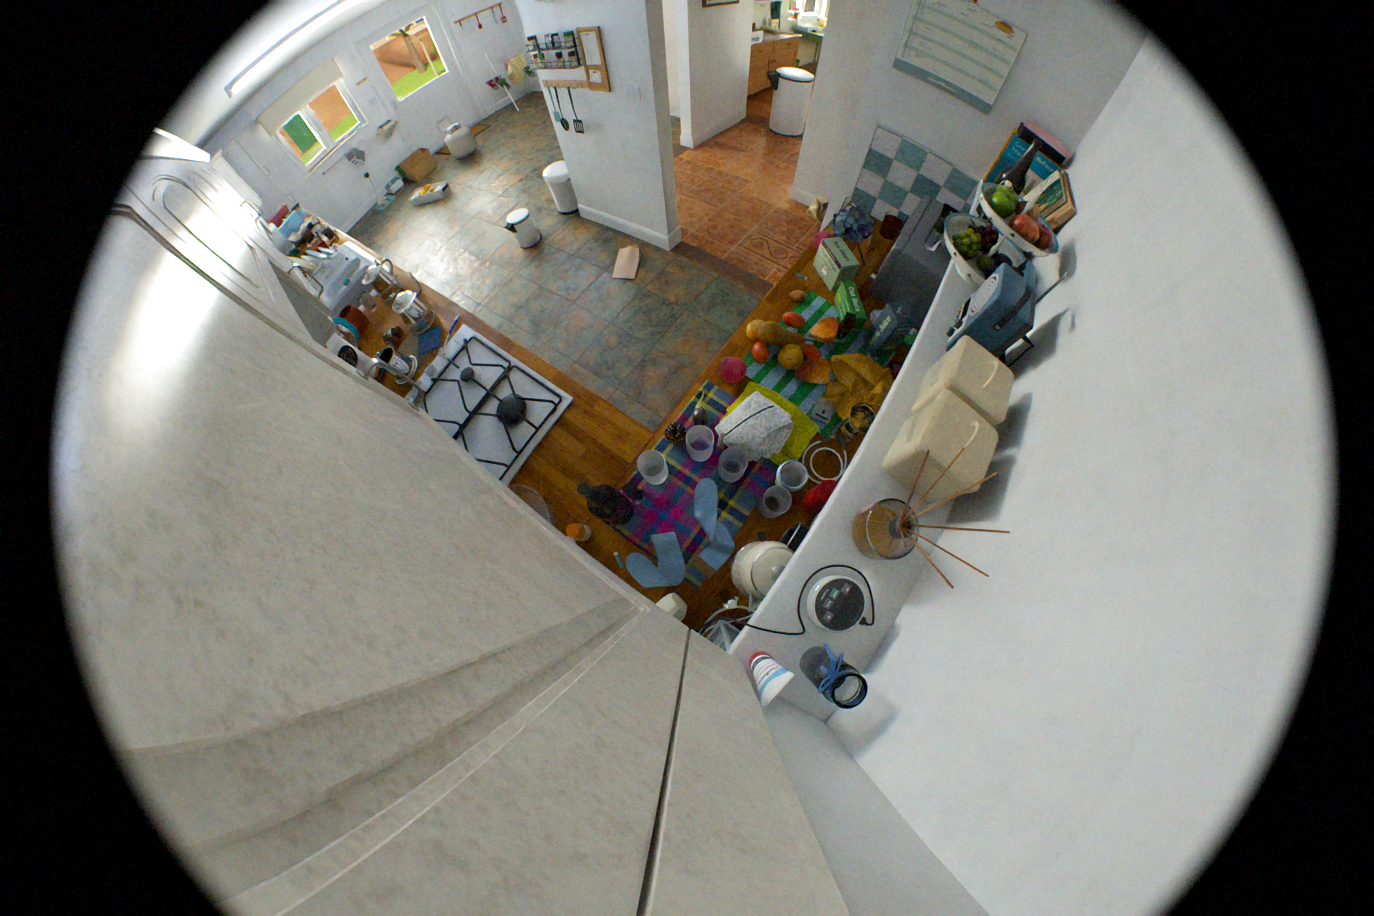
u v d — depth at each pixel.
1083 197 0.395
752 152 2.562
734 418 0.982
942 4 0.286
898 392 0.602
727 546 0.948
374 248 2.503
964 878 0.125
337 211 2.357
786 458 1.007
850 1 0.745
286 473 0.109
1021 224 0.434
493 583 0.206
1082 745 0.128
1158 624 0.119
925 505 0.559
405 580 0.134
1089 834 0.070
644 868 0.073
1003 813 0.148
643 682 0.220
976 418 0.450
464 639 0.132
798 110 2.327
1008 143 0.581
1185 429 0.141
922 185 0.968
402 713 0.075
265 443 0.105
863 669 0.507
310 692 0.052
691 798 0.122
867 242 1.197
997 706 0.237
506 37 2.138
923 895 0.108
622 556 0.970
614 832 0.082
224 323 0.116
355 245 1.332
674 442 1.031
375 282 1.085
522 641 0.171
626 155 1.632
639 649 0.279
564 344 2.129
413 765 0.064
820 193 2.221
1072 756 0.130
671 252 2.272
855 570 0.537
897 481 0.568
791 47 2.357
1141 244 0.213
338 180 2.087
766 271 2.225
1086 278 0.368
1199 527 0.107
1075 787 0.109
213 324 0.100
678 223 2.338
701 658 0.375
